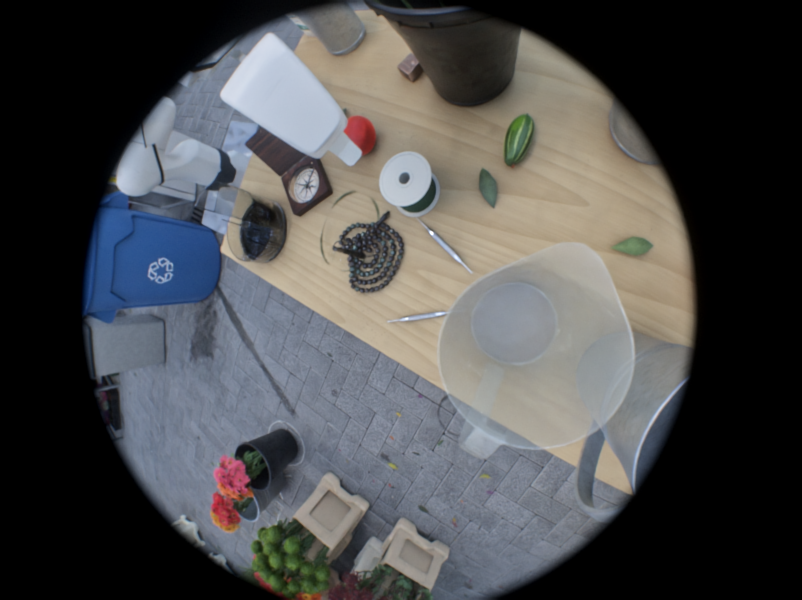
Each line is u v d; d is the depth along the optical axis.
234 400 1.735
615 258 0.339
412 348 0.459
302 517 1.166
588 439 0.306
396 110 0.445
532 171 0.373
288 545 0.988
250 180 0.582
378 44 0.449
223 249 0.626
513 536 1.100
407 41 0.283
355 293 0.495
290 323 1.504
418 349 0.455
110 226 1.059
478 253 0.410
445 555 1.174
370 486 1.369
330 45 0.449
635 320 0.333
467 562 1.187
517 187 0.383
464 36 0.237
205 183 0.698
